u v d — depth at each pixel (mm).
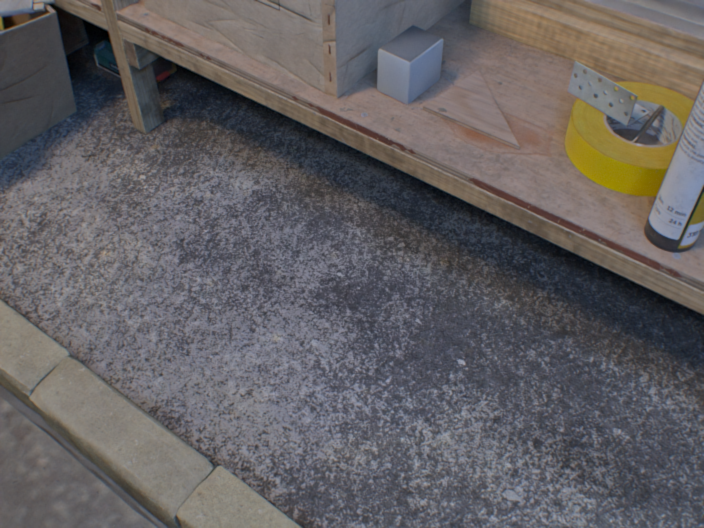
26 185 1109
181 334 924
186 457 764
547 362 891
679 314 937
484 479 793
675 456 808
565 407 850
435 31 992
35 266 1002
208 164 1137
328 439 826
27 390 833
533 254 1007
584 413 844
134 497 790
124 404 806
